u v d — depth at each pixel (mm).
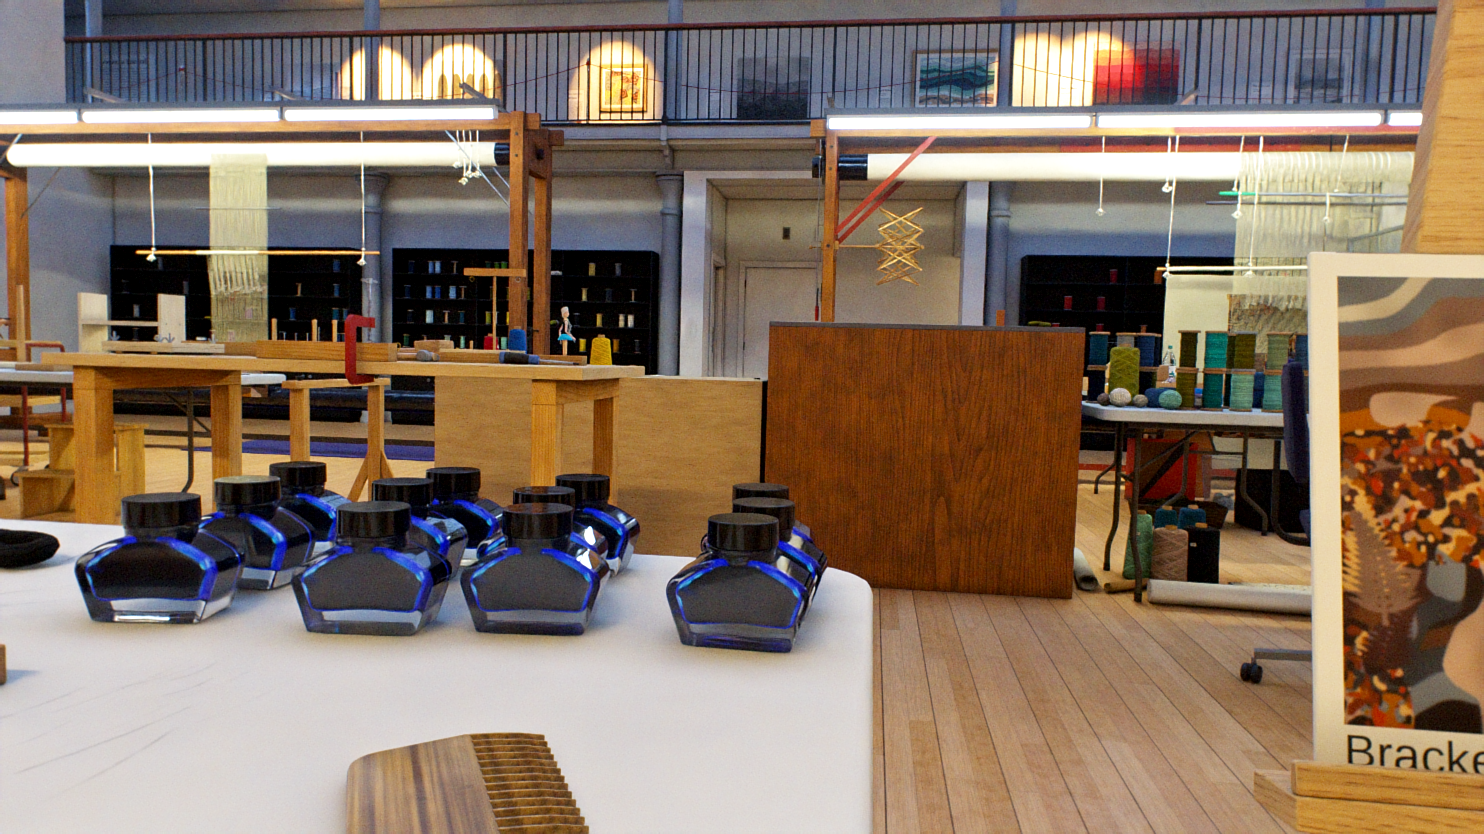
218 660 451
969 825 1832
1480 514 526
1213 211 10182
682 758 355
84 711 385
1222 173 6905
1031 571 3653
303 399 4354
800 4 14059
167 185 11833
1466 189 549
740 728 385
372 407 4995
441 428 4031
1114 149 7328
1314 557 535
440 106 6709
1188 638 3148
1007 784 2016
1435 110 558
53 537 635
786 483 3762
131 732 365
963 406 3650
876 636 3077
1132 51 13448
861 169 7243
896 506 3708
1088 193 10345
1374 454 536
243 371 7792
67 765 335
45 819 297
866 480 3718
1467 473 529
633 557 706
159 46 15501
